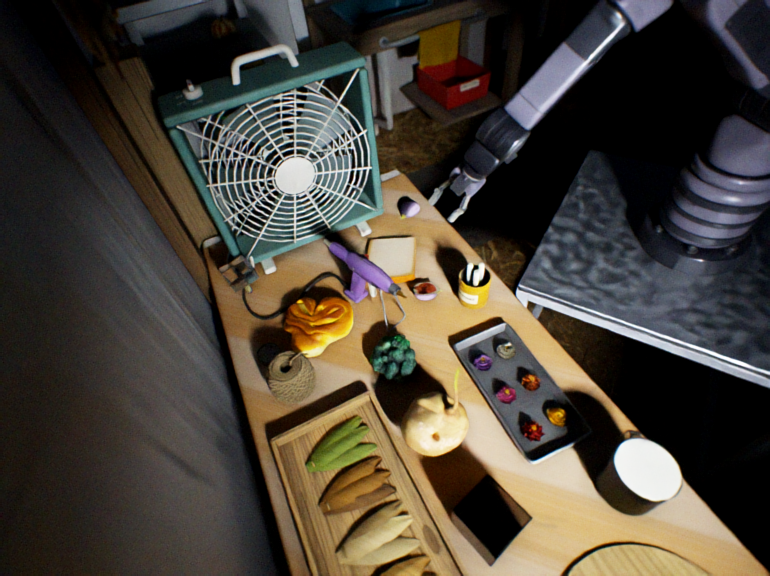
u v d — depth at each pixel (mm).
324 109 925
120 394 487
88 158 713
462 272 908
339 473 731
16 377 329
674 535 625
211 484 649
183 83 1374
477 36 2790
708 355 805
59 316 431
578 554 623
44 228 479
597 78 2948
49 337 397
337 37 1880
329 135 955
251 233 1107
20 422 312
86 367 439
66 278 481
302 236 1077
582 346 1655
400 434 766
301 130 943
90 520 341
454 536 656
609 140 2480
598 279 936
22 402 323
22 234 430
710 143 805
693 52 3029
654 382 1531
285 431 794
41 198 501
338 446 745
